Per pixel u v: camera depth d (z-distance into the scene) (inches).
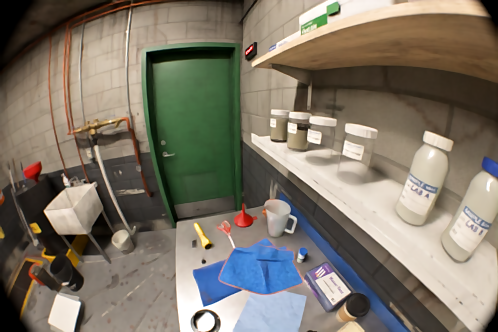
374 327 11.19
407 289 10.05
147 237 66.43
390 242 6.74
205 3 39.79
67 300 18.05
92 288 31.61
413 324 7.06
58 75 24.87
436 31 2.62
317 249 27.14
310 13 9.55
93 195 46.62
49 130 30.74
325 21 8.55
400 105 11.46
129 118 48.04
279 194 43.00
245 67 54.04
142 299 37.18
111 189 50.04
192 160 72.23
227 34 49.21
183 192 76.71
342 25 7.05
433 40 3.46
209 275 21.84
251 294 19.44
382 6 4.14
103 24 26.73
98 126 38.99
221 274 22.08
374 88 13.95
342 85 18.39
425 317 6.02
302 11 20.10
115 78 40.02
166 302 39.03
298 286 20.42
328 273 20.04
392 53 8.09
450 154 7.12
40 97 22.28
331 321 14.17
